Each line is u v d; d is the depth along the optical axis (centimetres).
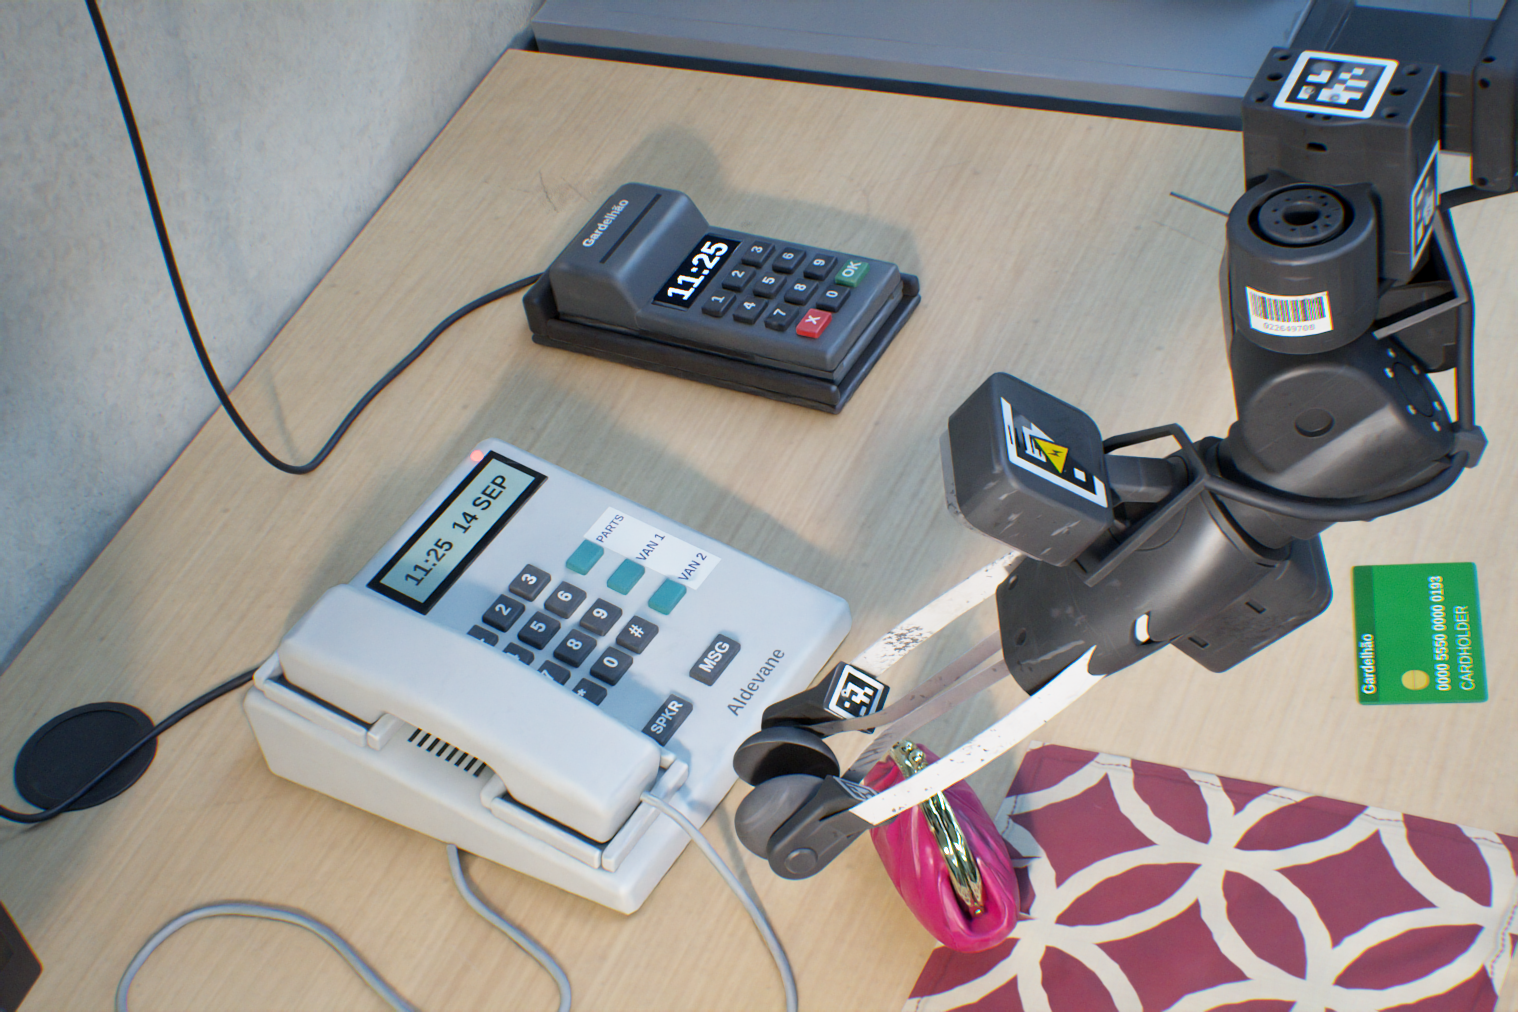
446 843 124.1
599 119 163.6
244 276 152.5
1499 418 132.7
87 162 139.0
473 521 130.9
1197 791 119.0
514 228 157.1
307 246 157.5
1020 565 97.4
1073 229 148.6
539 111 165.2
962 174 153.8
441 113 168.0
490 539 130.3
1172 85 156.6
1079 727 122.9
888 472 137.1
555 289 146.2
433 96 166.9
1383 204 85.6
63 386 140.1
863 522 134.8
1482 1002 109.0
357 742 122.2
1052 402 91.7
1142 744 121.6
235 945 121.8
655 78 165.7
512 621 126.8
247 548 140.9
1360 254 83.7
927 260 148.8
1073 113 160.3
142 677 135.3
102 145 139.8
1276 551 92.2
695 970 116.6
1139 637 93.4
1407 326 88.9
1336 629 124.6
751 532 135.6
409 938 120.5
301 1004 118.8
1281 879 114.9
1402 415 87.4
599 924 119.3
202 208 148.1
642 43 170.2
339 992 118.9
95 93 138.6
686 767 120.6
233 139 149.6
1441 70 87.4
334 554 139.5
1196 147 152.1
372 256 157.4
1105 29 161.6
